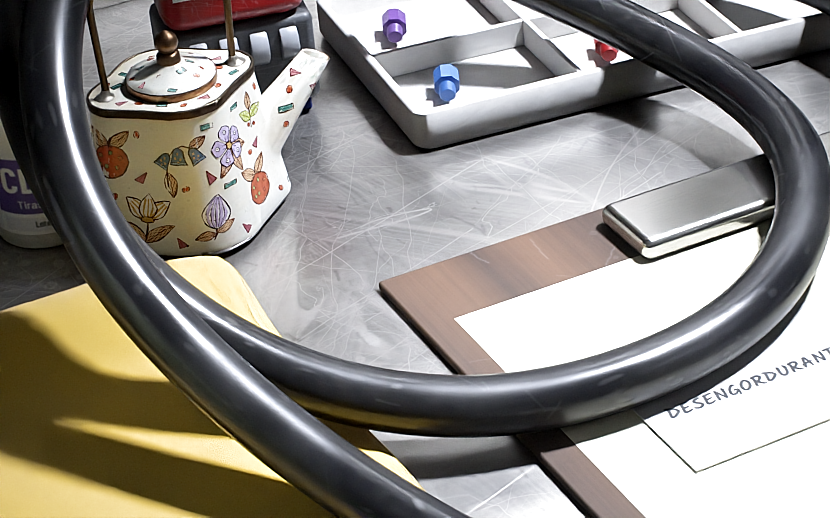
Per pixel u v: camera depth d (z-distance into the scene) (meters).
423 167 0.676
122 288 0.527
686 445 0.544
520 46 0.733
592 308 0.599
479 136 0.687
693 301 0.599
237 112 0.625
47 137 0.539
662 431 0.550
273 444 0.512
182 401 0.560
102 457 0.545
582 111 0.699
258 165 0.641
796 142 0.621
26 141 0.558
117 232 0.533
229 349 0.525
